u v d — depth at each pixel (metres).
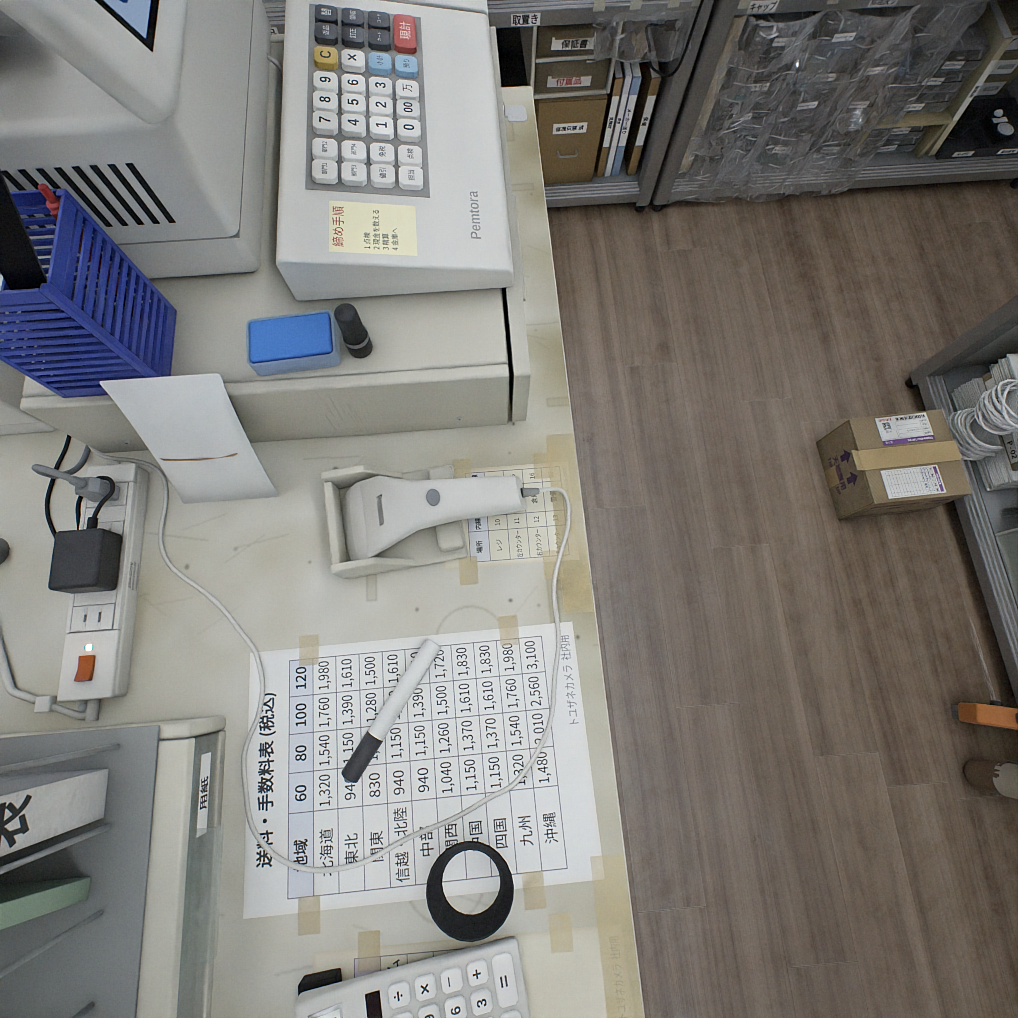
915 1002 1.221
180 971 0.451
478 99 0.536
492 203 0.503
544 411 0.599
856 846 1.302
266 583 0.548
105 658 0.504
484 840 0.487
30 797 0.366
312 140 0.483
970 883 1.282
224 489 0.547
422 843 0.487
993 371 1.389
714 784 1.338
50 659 0.528
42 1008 0.397
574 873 0.481
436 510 0.506
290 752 0.506
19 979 0.402
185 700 0.519
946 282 1.720
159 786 0.439
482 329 0.500
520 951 0.465
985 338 1.363
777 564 1.482
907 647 1.425
